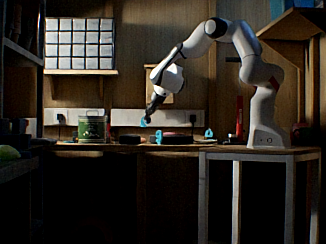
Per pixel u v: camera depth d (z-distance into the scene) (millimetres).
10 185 1934
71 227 3449
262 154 2436
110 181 3421
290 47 3372
